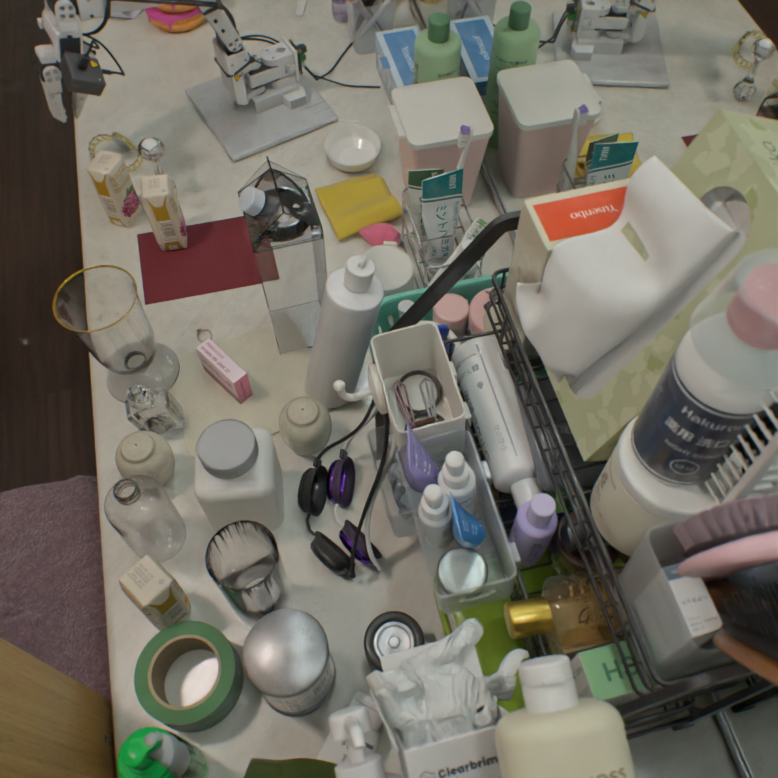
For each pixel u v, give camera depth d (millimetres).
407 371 738
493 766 451
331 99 1235
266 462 795
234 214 1111
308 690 693
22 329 1951
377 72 1268
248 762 753
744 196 458
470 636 547
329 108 1208
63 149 2275
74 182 2208
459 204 971
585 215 568
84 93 958
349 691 786
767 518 381
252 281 1049
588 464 611
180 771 643
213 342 933
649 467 495
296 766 736
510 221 611
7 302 1994
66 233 2112
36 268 2050
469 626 551
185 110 1220
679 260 498
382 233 1048
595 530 536
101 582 1164
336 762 736
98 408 950
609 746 394
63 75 948
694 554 406
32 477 1748
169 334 1005
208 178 1146
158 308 1026
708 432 436
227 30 1063
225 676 744
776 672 359
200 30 1321
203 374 969
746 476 434
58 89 1005
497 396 689
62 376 1882
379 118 1213
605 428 568
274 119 1195
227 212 1113
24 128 2320
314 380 910
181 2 991
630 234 543
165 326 1011
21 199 2174
